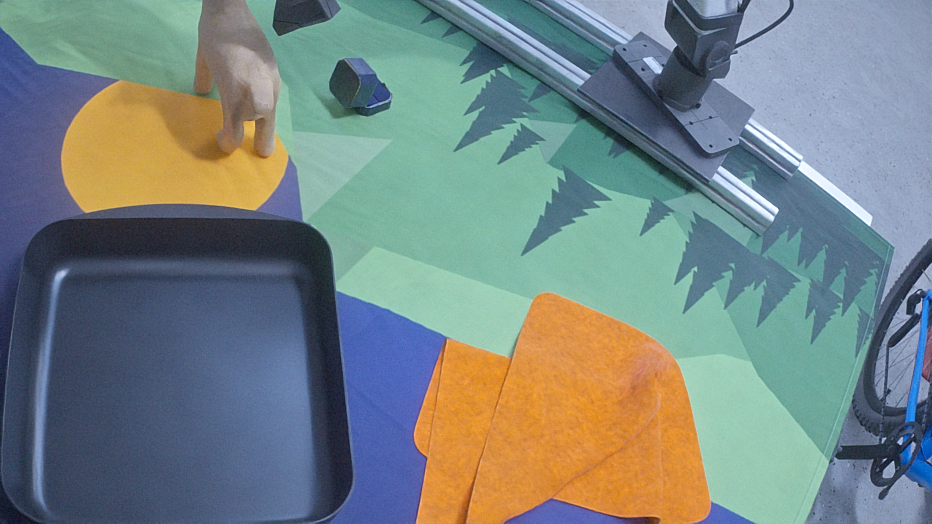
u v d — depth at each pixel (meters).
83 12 0.844
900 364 1.791
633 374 0.702
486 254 0.764
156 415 0.580
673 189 0.890
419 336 0.690
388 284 0.716
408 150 0.825
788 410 0.735
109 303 0.627
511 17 1.022
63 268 0.630
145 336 0.618
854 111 2.480
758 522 0.648
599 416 0.675
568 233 0.807
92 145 0.729
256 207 0.732
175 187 0.723
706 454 0.682
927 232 2.181
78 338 0.600
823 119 2.378
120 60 0.809
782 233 0.894
